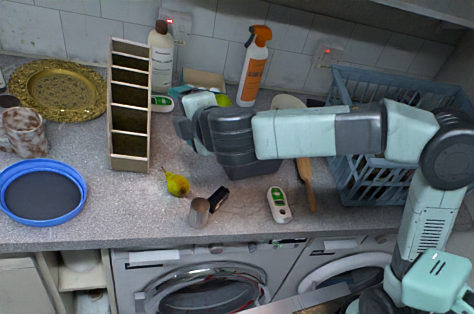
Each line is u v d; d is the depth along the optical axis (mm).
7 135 907
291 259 1433
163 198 1053
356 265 1537
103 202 984
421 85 1379
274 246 1295
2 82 1000
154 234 993
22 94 1036
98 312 1522
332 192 1296
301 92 1488
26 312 1219
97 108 1102
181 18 1106
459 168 578
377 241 1447
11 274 1026
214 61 1286
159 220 1017
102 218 963
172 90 696
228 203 1122
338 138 566
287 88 1461
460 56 1500
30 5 1011
